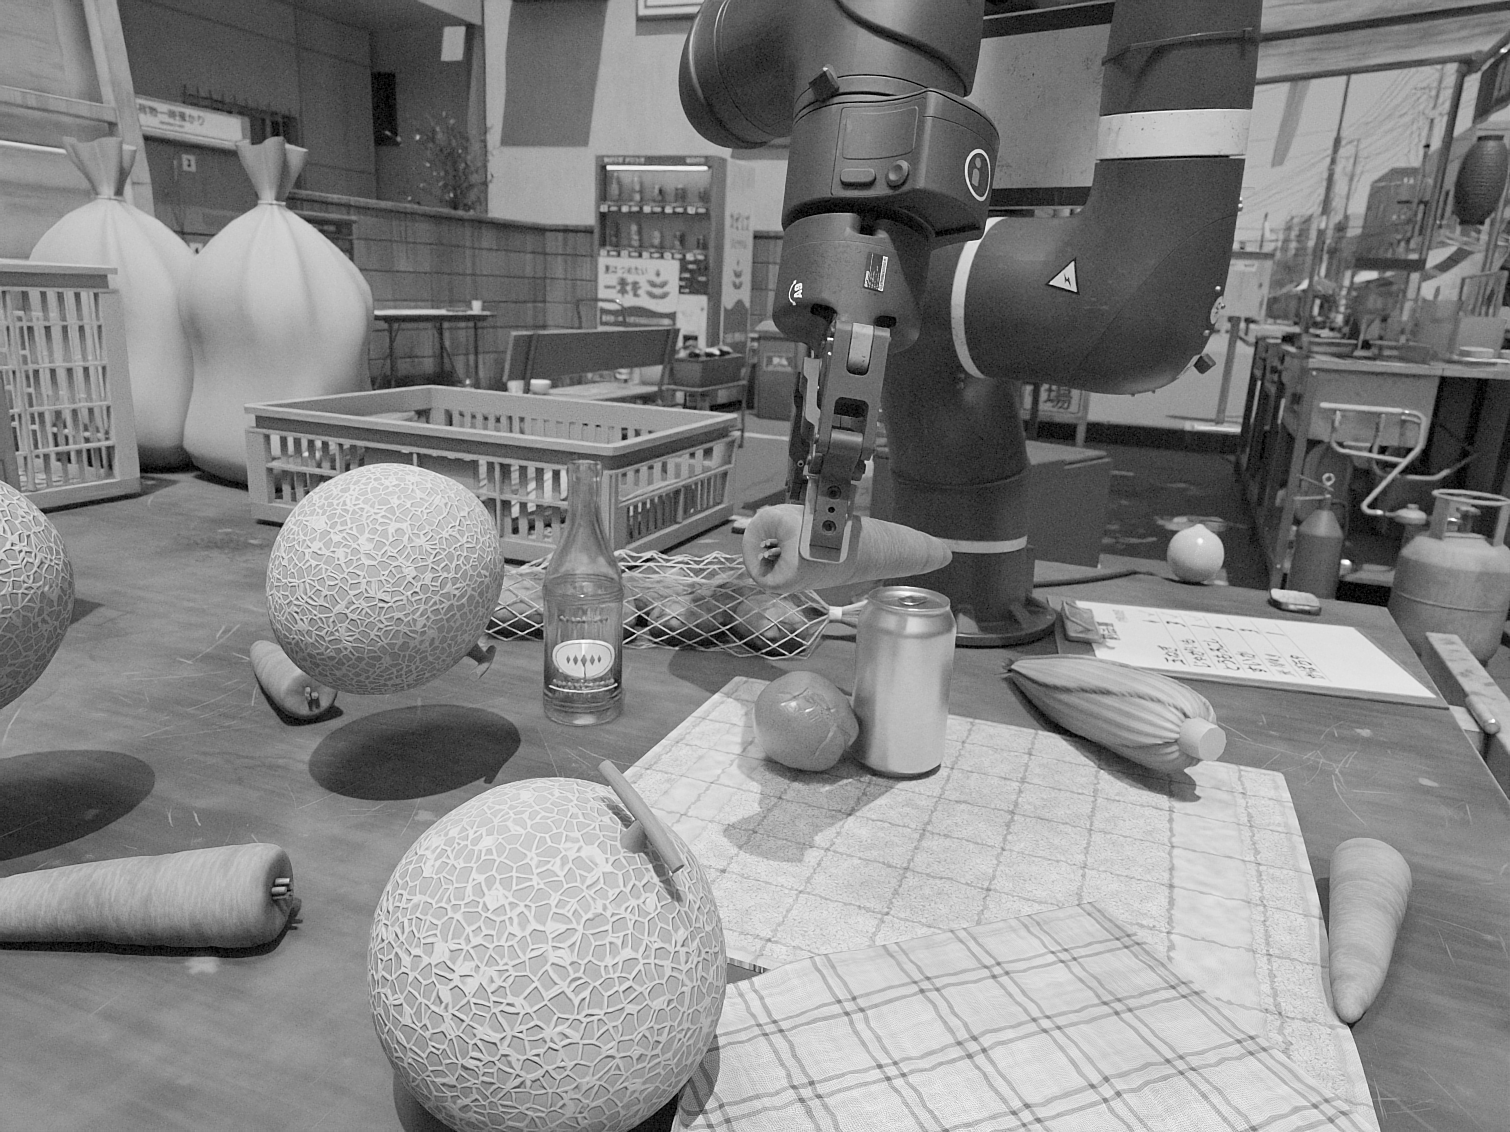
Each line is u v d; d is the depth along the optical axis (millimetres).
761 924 542
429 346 7770
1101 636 1033
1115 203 781
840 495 473
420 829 626
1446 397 4694
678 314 7752
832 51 508
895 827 647
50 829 608
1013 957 523
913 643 678
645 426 1491
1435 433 4791
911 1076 446
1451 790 747
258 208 1488
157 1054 441
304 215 5832
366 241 7045
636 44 8620
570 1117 354
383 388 7395
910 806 674
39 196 1683
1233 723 847
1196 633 1058
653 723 791
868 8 498
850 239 495
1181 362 812
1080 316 807
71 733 730
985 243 860
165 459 1595
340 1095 424
